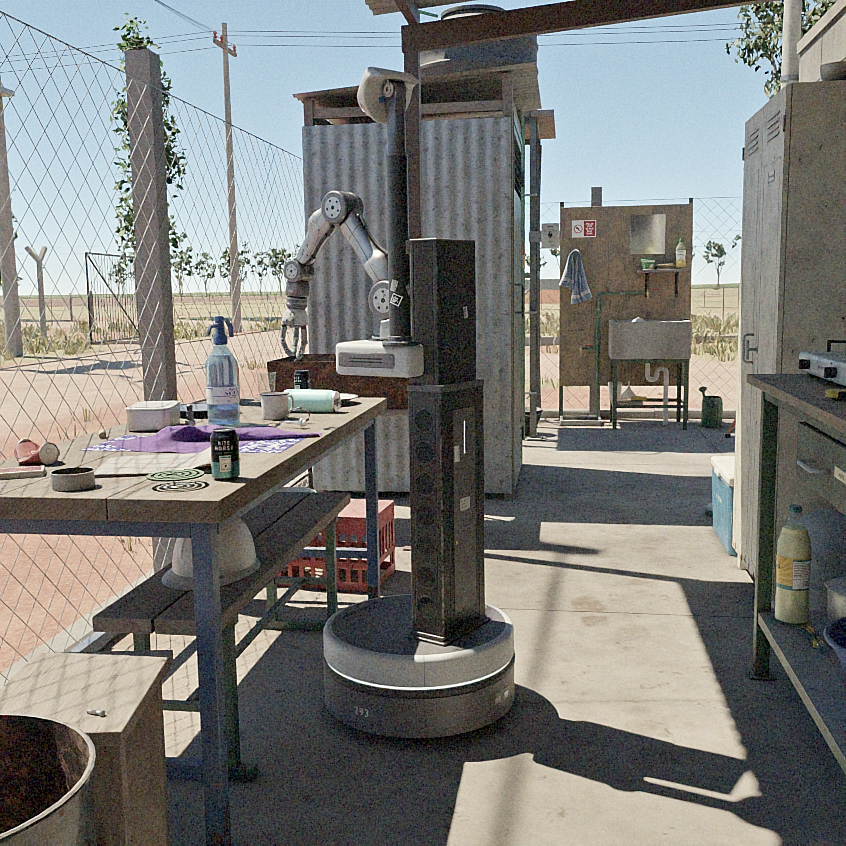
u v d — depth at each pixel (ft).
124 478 6.549
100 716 5.019
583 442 22.989
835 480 6.351
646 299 26.009
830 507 10.180
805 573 8.491
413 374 7.546
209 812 6.239
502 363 16.494
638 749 7.694
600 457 20.923
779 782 7.155
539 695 8.741
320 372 14.228
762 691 8.756
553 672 9.258
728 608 11.015
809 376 8.467
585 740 7.860
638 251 25.852
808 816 6.695
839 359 7.524
